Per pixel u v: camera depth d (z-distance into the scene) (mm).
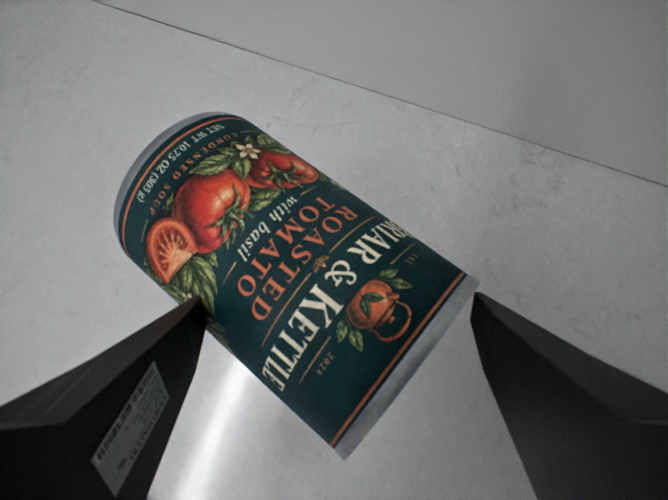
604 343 288
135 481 92
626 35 228
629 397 75
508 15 242
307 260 112
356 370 104
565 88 274
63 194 311
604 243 309
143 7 348
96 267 296
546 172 325
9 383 273
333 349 106
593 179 324
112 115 331
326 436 116
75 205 309
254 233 116
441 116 337
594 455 76
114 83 340
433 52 285
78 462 75
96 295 290
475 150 329
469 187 320
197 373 277
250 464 262
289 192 122
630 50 235
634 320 293
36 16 358
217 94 339
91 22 357
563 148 325
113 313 287
